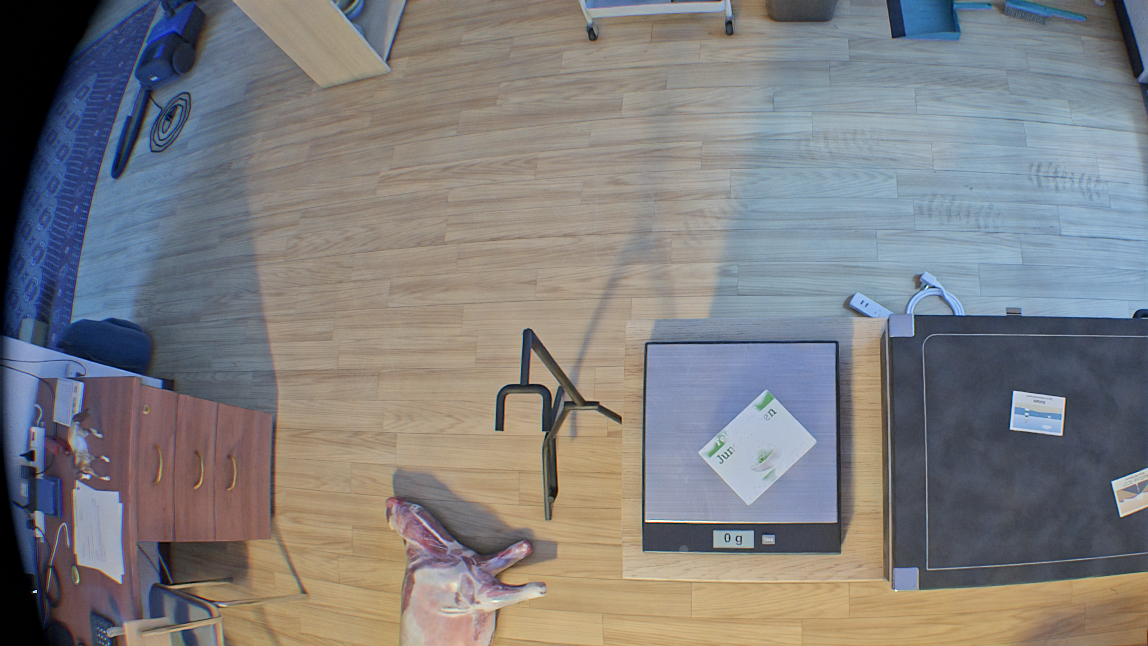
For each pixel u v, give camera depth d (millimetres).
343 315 1942
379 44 2038
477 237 1979
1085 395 999
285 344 1928
